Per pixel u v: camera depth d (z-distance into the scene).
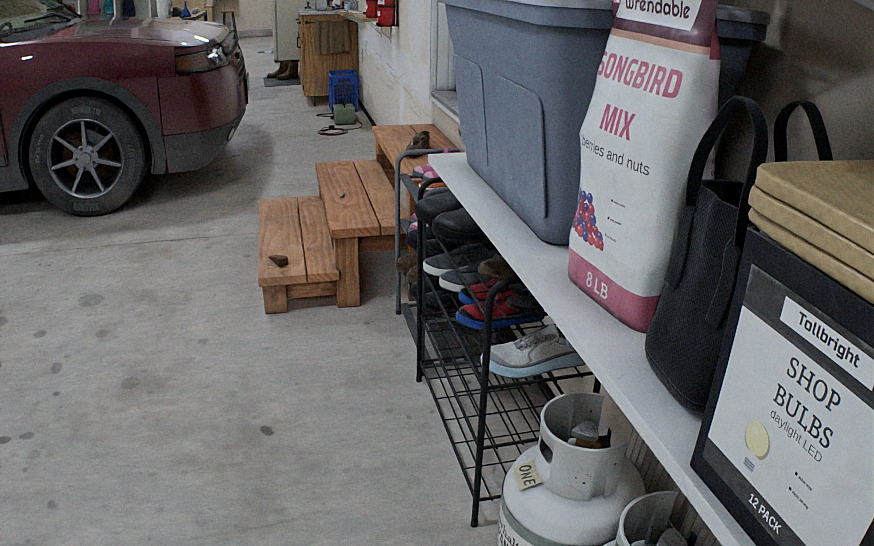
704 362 0.623
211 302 2.646
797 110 0.925
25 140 3.302
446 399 2.098
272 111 5.997
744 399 0.491
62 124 3.265
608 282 0.823
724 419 0.518
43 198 3.836
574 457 1.214
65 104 3.226
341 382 2.171
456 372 2.237
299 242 2.790
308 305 2.644
